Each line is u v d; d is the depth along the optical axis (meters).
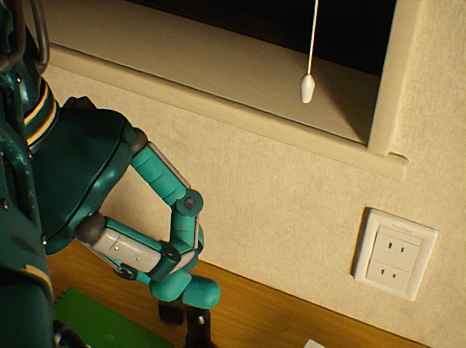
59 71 0.832
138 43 0.802
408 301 0.851
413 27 0.595
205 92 0.755
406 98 0.658
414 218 0.756
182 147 0.833
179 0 0.847
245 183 0.829
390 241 0.780
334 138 0.717
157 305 0.923
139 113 0.824
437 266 0.790
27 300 0.286
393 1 0.749
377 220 0.769
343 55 0.791
